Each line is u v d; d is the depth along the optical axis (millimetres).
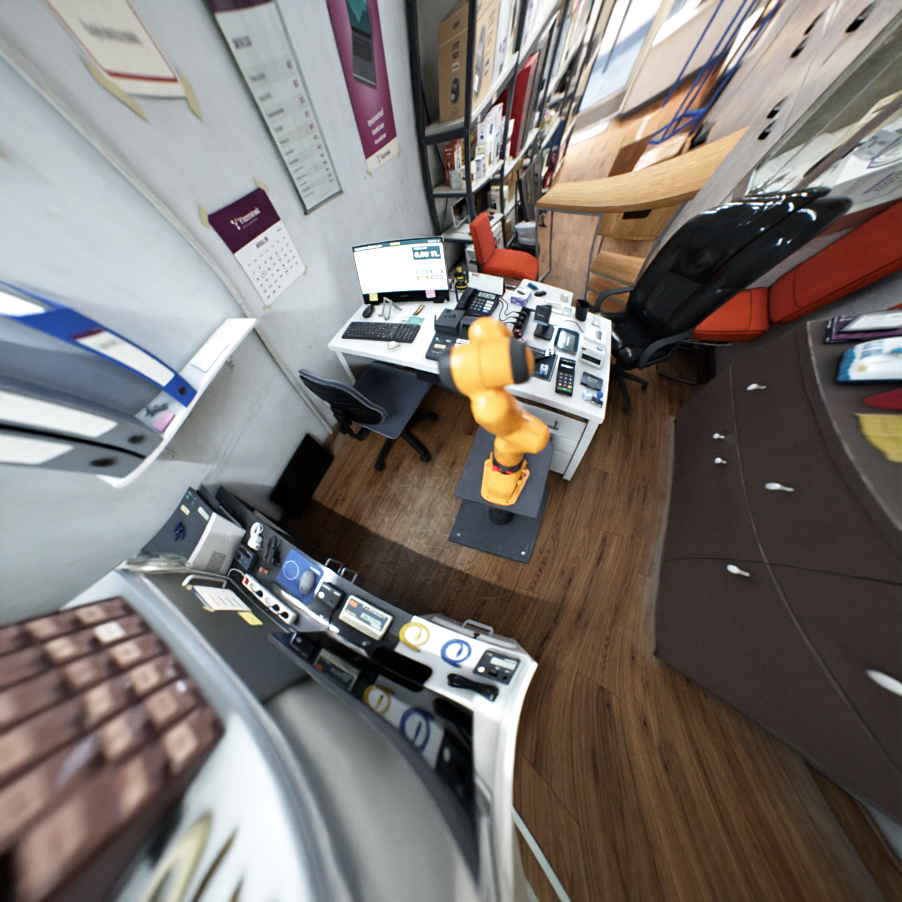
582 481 1814
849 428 943
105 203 802
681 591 1165
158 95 861
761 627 920
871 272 1389
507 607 1539
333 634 963
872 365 1000
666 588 1259
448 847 577
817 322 1175
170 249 885
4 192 736
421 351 1532
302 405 1879
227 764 488
